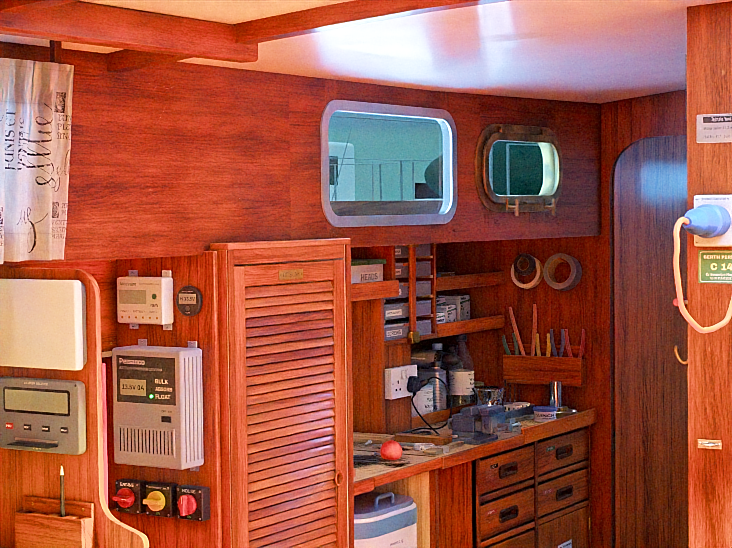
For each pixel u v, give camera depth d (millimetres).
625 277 5016
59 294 2783
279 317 3538
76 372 2812
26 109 2808
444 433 4591
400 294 4608
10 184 2803
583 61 3930
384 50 3438
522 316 5123
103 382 2856
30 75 2805
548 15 3140
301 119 3675
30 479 2881
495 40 3441
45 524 2819
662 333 5122
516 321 5135
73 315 2767
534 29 3321
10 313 2854
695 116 3126
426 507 4185
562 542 4848
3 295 2861
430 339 5190
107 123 3104
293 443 3584
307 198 3700
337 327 3727
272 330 3511
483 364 5204
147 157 3208
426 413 4771
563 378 5017
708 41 3106
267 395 3502
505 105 4493
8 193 2804
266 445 3497
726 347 3112
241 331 3405
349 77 3788
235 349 3388
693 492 3160
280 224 3608
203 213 3366
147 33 2724
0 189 2755
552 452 4780
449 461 4185
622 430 5026
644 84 4571
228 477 3377
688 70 3130
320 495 3685
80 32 2581
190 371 3343
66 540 2794
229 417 3371
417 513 4201
